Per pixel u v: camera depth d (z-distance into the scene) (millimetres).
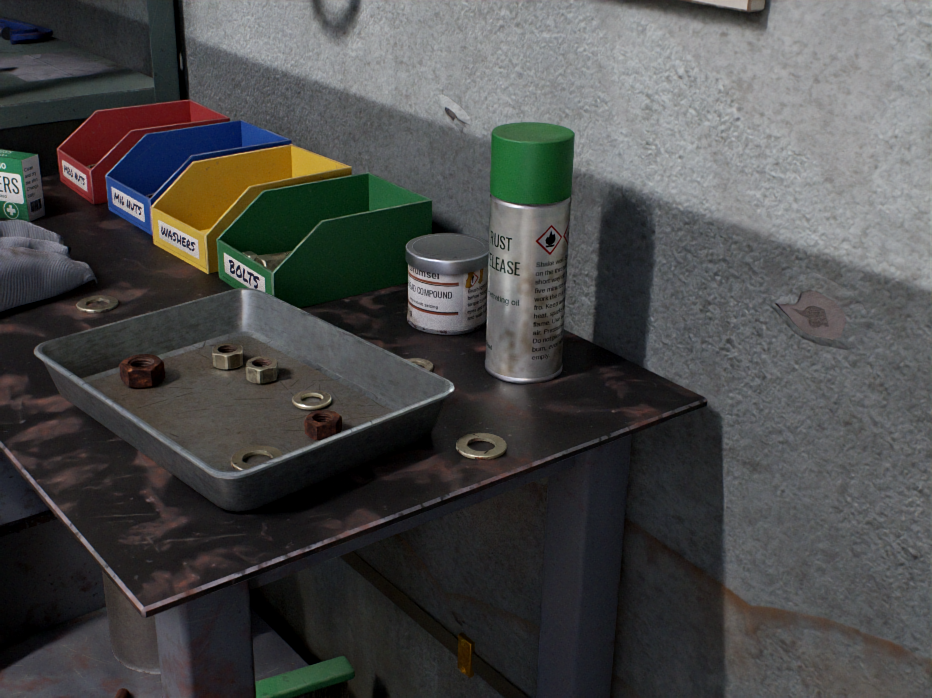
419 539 1435
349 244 1143
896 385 853
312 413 904
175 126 1433
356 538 797
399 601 1499
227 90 1556
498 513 1289
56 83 1622
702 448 1022
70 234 1312
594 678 1084
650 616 1128
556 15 1039
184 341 1036
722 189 938
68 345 967
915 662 897
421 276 1071
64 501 817
